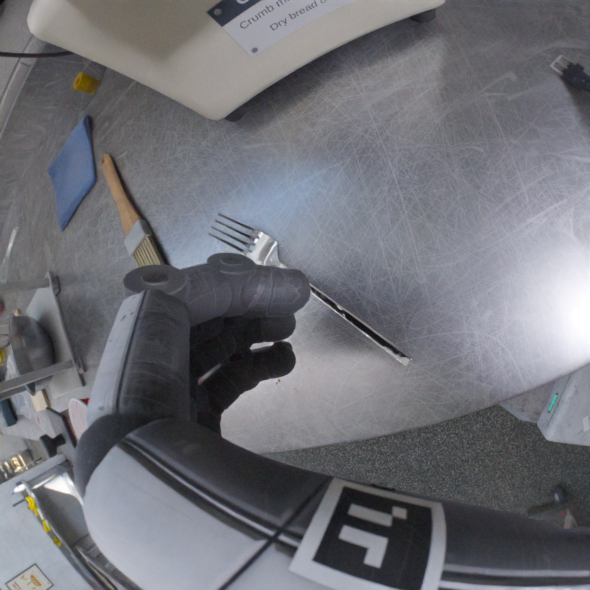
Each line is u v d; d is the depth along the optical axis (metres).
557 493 0.785
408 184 0.190
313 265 0.227
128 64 0.116
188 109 0.252
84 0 0.062
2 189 0.466
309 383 0.244
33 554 1.797
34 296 0.469
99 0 0.066
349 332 0.224
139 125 0.283
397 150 0.189
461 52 0.152
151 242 0.283
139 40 0.104
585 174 0.133
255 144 0.230
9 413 0.896
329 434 0.244
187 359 0.062
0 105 0.287
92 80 0.318
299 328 0.240
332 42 0.161
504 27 0.129
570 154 0.135
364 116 0.193
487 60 0.145
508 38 0.131
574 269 0.149
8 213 0.553
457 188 0.177
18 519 1.930
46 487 2.578
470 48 0.148
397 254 0.201
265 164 0.229
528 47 0.126
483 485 0.987
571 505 0.666
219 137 0.243
